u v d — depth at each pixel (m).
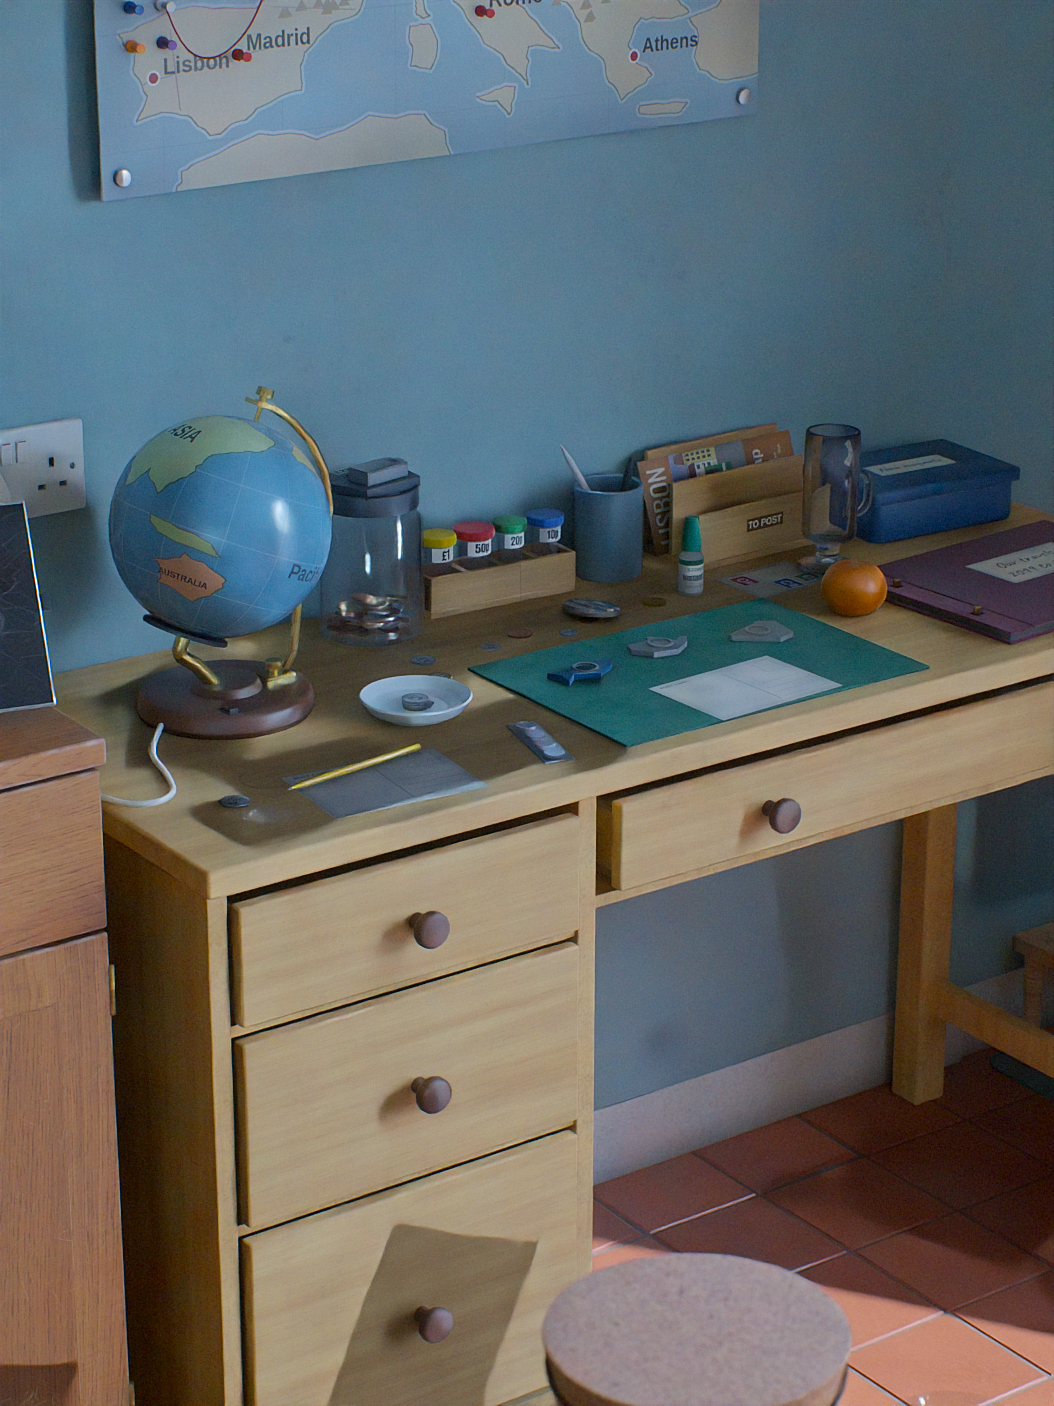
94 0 2.921
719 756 2.969
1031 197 3.692
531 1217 3.025
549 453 3.397
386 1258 2.936
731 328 3.491
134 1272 2.987
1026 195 3.687
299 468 2.923
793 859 3.772
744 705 3.030
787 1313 1.579
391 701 3.029
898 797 3.148
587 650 3.173
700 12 3.316
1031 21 3.616
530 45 3.207
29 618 2.727
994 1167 3.773
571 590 3.348
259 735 2.963
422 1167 2.929
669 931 3.690
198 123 3.018
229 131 3.039
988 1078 3.983
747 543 3.438
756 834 3.052
